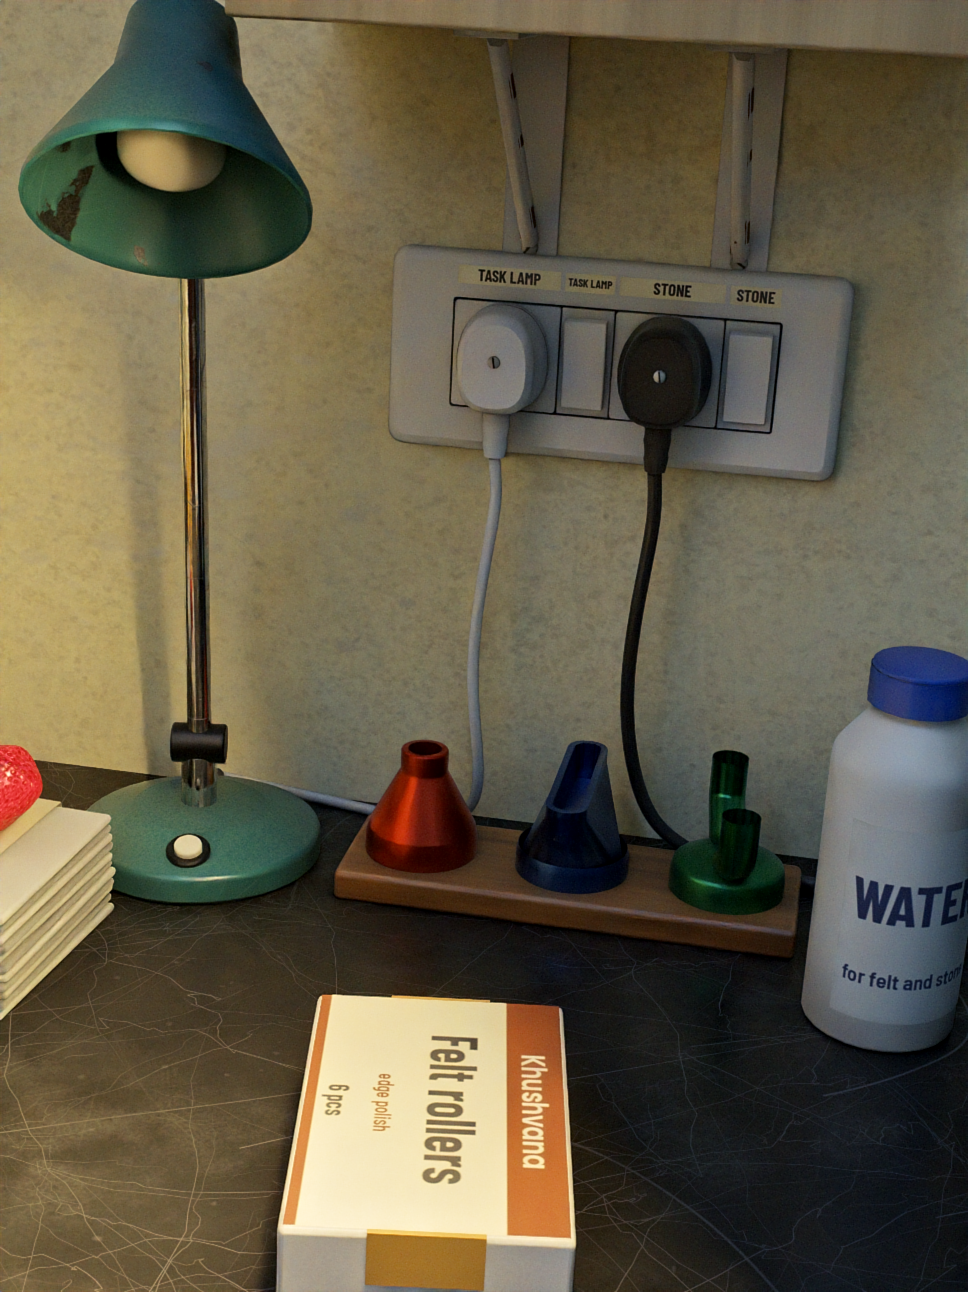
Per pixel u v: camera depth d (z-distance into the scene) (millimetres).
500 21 654
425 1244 541
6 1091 685
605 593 872
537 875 823
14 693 950
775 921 805
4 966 722
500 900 818
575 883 818
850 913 724
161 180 683
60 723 950
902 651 722
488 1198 557
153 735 942
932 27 627
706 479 845
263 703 925
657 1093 704
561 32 651
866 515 837
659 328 795
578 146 809
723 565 857
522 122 807
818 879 742
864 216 796
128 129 634
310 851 852
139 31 682
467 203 826
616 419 838
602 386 827
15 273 877
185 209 727
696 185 805
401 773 837
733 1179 656
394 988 766
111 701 941
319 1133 584
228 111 653
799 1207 643
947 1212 644
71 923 774
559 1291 546
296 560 897
